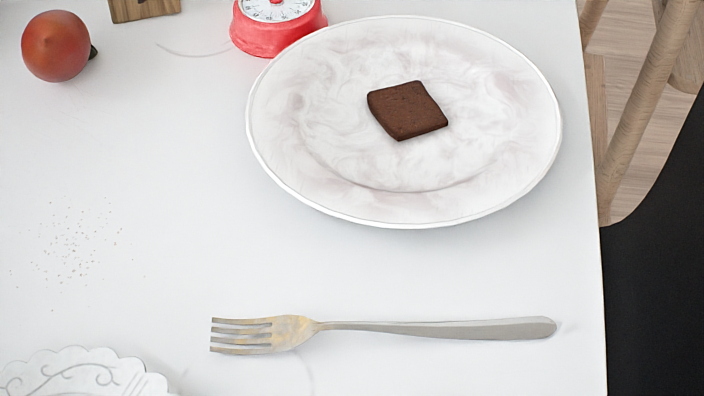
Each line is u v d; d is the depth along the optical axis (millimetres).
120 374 464
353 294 526
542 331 501
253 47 677
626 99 1781
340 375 487
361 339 503
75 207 576
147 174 596
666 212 831
